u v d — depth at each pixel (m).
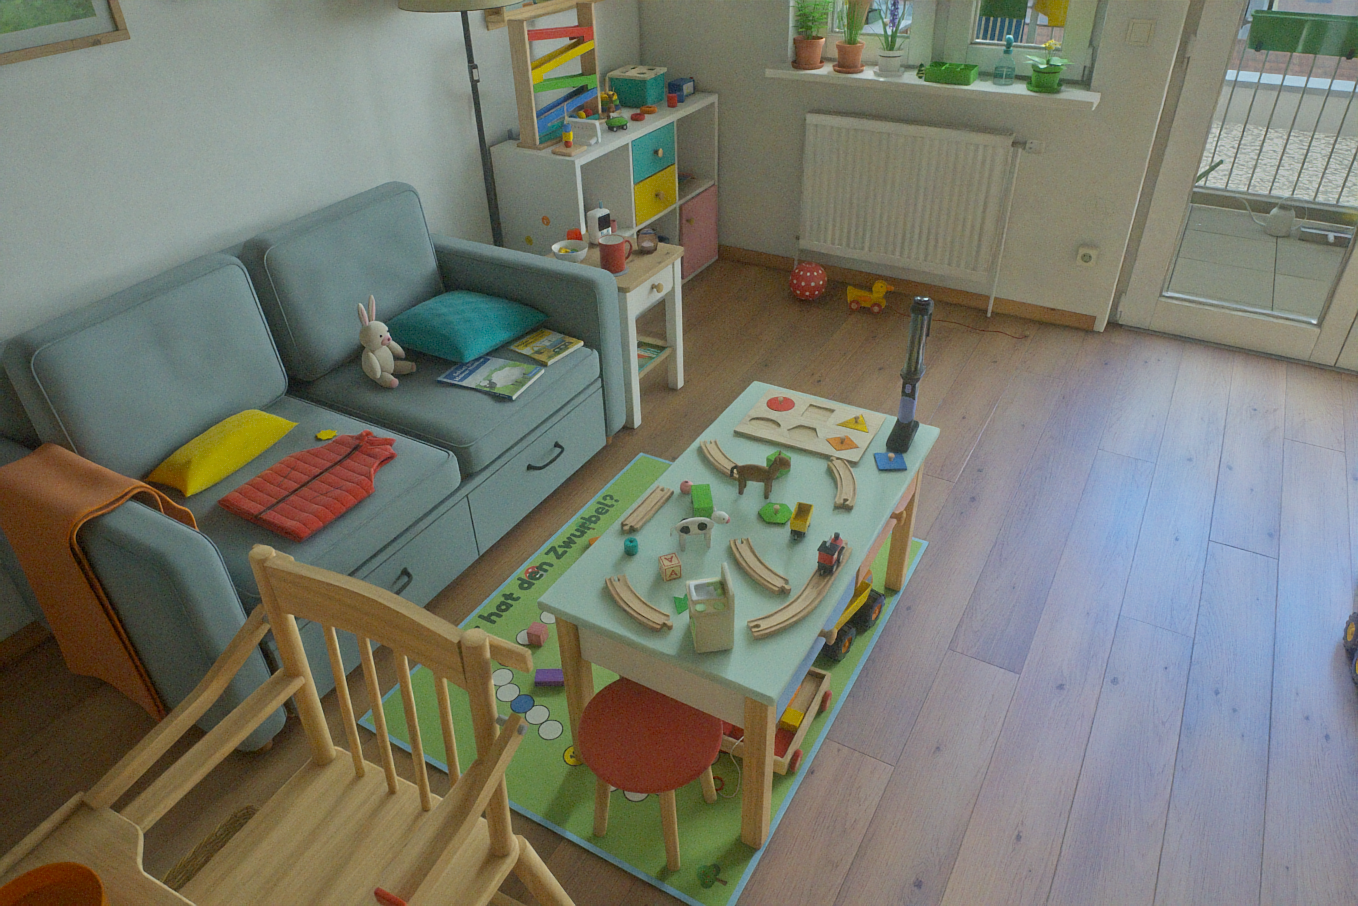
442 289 2.833
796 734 1.912
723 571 1.532
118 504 1.740
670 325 3.103
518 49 3.007
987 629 2.241
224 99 2.339
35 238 2.035
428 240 2.740
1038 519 2.588
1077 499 2.660
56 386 1.867
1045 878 1.704
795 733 1.939
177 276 2.103
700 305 3.810
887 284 3.876
